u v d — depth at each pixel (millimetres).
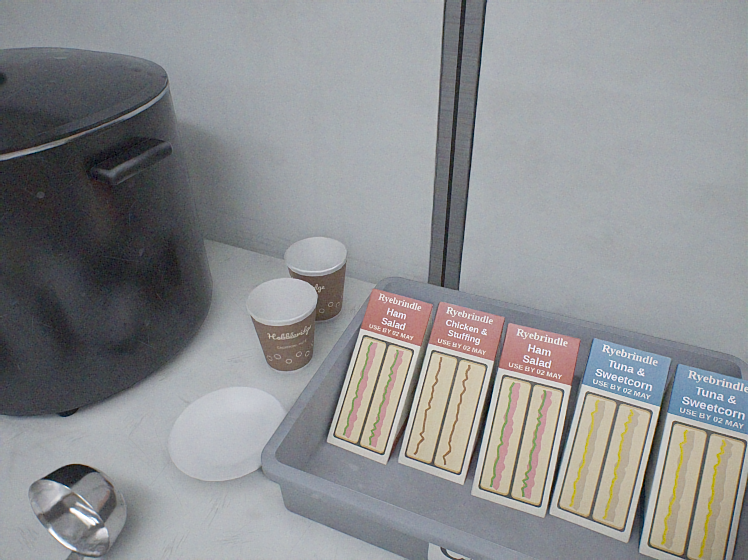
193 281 668
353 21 632
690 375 491
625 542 484
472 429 538
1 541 496
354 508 441
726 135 537
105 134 501
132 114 520
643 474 490
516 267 715
